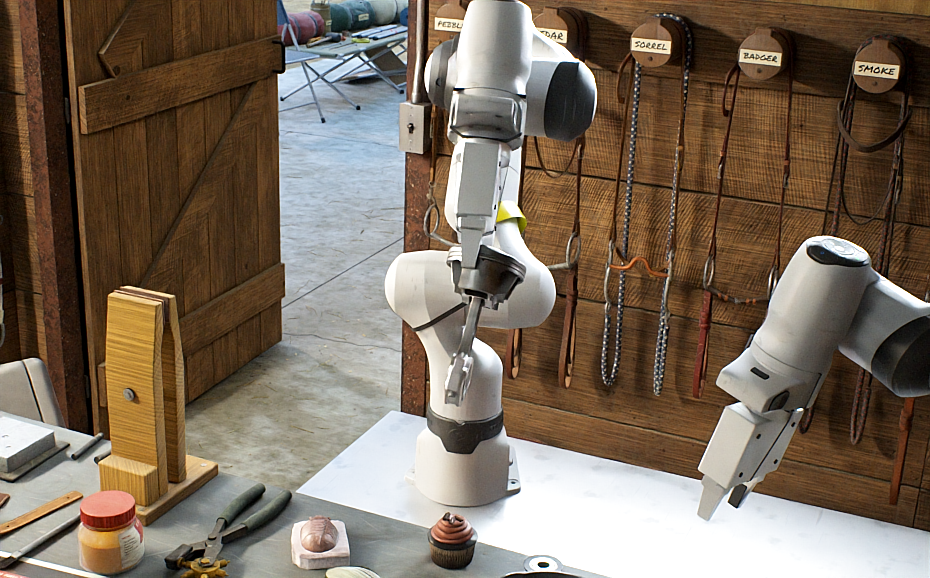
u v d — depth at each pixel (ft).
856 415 8.733
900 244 8.381
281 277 15.186
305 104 26.540
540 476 6.856
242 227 14.315
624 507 6.573
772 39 7.895
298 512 5.828
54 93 11.192
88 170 11.645
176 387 5.739
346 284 17.721
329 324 16.316
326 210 20.986
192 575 5.243
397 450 7.084
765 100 8.473
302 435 13.386
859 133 8.280
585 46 8.803
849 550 6.243
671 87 8.715
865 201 8.395
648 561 6.097
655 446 9.596
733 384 4.466
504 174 6.433
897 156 8.021
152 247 12.778
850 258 4.403
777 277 8.617
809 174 8.498
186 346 13.514
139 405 5.648
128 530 5.290
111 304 5.595
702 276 9.031
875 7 8.004
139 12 11.841
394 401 14.237
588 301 9.475
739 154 8.657
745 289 8.927
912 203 8.271
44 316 11.851
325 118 27.304
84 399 12.303
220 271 14.036
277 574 5.347
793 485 9.220
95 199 11.808
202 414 13.771
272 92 14.438
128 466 5.704
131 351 5.591
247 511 5.821
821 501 9.165
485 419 6.441
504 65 4.805
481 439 6.455
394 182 22.719
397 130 26.476
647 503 6.619
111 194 12.018
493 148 4.654
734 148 8.659
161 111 12.538
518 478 6.763
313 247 19.180
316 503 5.910
